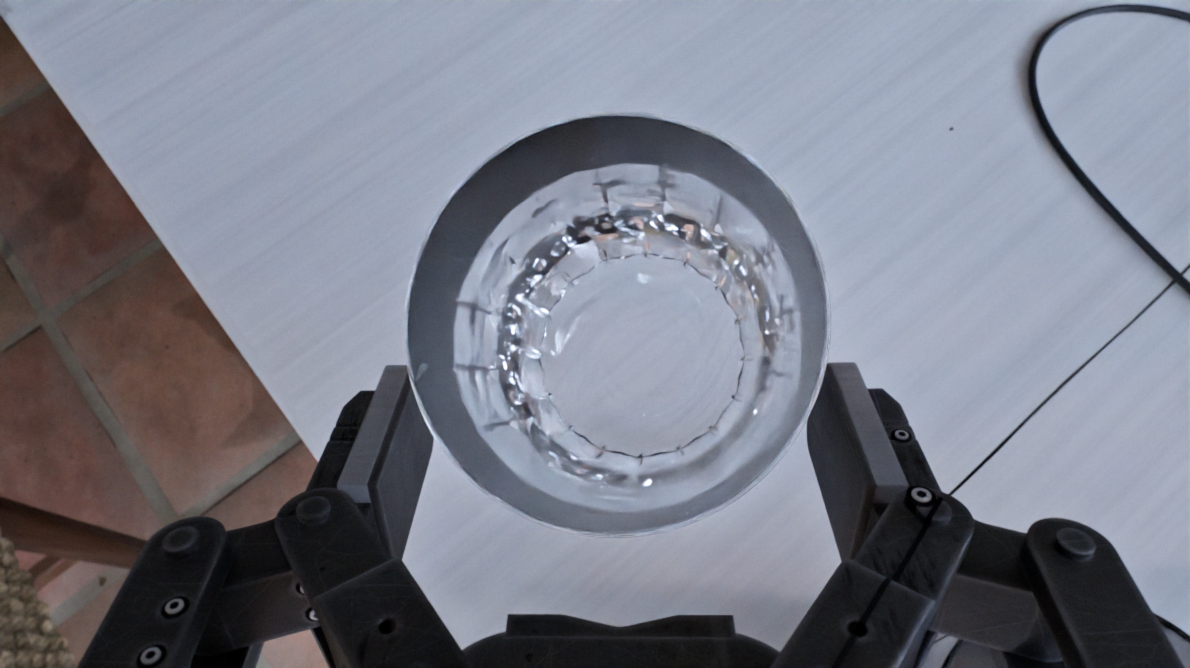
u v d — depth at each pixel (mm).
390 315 349
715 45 394
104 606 1071
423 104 390
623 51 396
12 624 652
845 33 393
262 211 373
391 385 155
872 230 352
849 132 371
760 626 295
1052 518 121
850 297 341
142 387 1185
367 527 123
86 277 1259
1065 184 355
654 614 298
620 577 304
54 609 1074
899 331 334
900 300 339
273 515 1104
